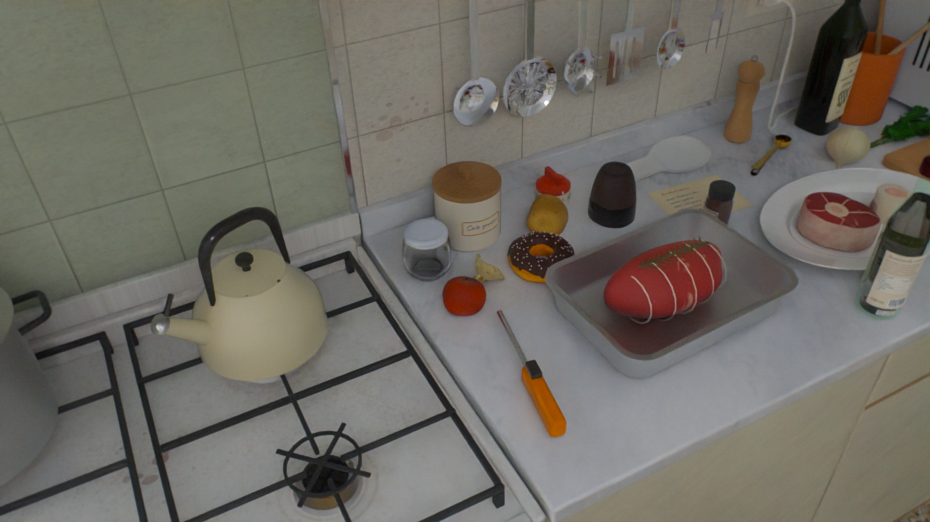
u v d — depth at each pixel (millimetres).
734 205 1333
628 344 1079
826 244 1215
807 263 1209
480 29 1194
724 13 1419
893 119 1547
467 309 1105
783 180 1390
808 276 1185
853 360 1049
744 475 1135
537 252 1221
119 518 919
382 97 1180
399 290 1190
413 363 1101
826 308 1128
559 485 908
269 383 1079
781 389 1012
